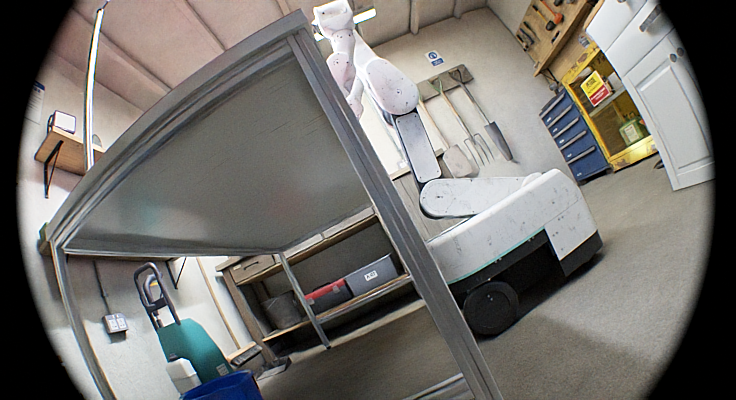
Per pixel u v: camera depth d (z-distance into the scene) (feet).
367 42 10.022
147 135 1.483
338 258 9.624
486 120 9.651
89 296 3.268
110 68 5.389
